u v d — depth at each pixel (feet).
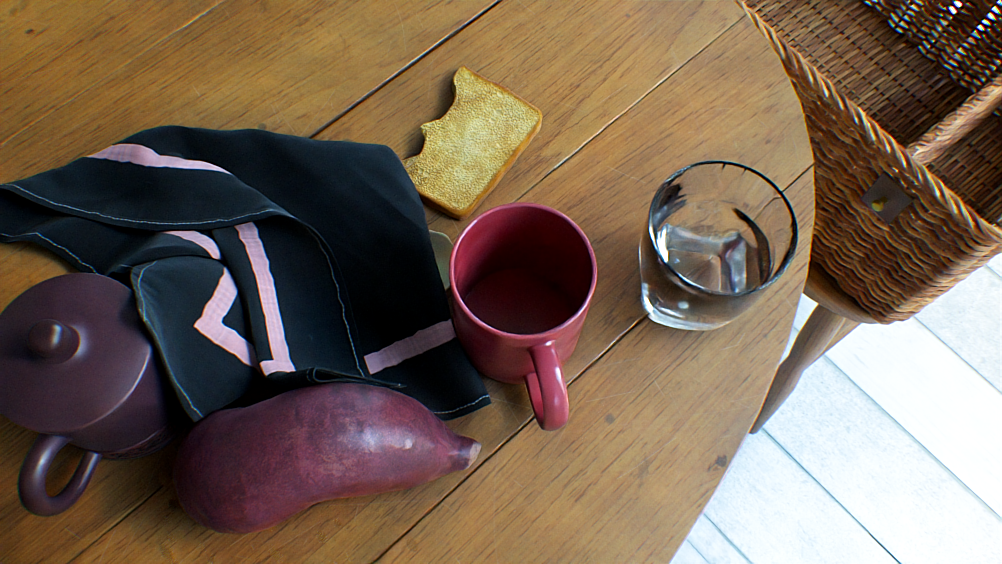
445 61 2.081
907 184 2.361
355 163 1.856
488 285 1.848
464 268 1.691
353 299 1.806
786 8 3.361
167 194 1.868
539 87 2.057
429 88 2.051
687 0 2.160
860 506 4.068
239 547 1.652
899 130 3.151
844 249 2.780
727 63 2.090
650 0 2.159
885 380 4.304
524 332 1.809
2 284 1.850
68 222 1.852
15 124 2.003
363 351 1.786
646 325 1.834
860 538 4.012
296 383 1.581
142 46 2.090
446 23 2.124
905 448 4.174
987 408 4.254
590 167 1.976
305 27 2.115
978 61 3.125
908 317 2.835
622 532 1.672
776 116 2.035
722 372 1.797
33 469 1.441
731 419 1.759
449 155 1.943
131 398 1.484
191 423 1.648
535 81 2.063
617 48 2.102
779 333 1.831
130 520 1.669
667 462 1.725
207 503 1.497
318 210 1.849
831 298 2.941
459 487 1.701
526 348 1.537
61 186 1.900
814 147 2.619
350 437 1.491
